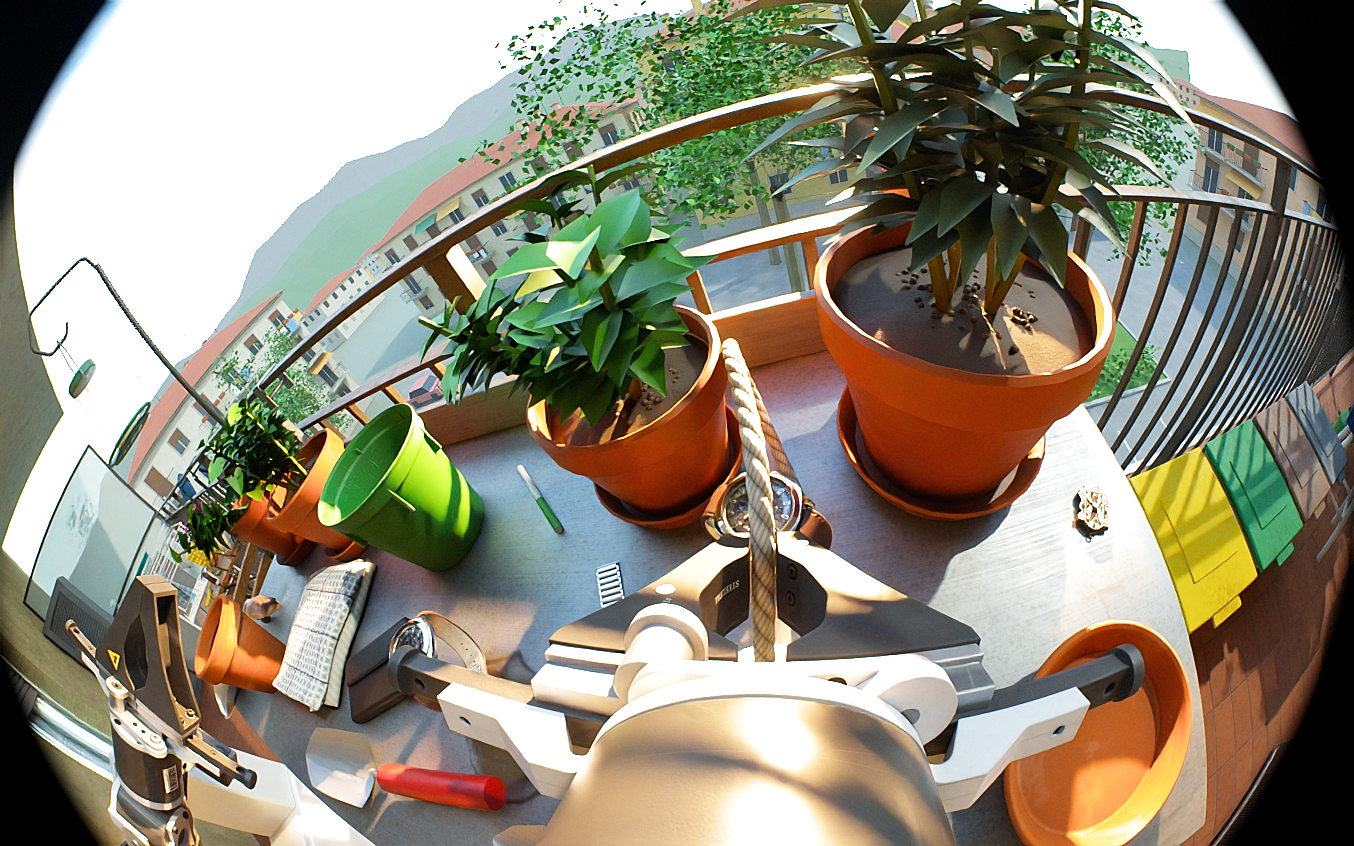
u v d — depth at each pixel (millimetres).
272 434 318
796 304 309
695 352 256
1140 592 118
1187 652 75
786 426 305
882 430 193
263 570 749
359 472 328
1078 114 52
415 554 301
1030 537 178
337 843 500
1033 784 91
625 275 146
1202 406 358
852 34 92
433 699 76
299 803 523
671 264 134
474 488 396
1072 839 56
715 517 197
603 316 153
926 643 64
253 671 266
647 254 150
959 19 58
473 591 307
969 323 154
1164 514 353
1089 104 51
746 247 317
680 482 245
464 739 219
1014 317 144
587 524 313
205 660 238
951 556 196
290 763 221
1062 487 183
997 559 181
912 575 200
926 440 166
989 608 167
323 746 224
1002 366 137
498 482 387
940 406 136
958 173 107
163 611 97
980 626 164
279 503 363
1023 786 94
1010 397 114
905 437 177
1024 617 154
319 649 281
